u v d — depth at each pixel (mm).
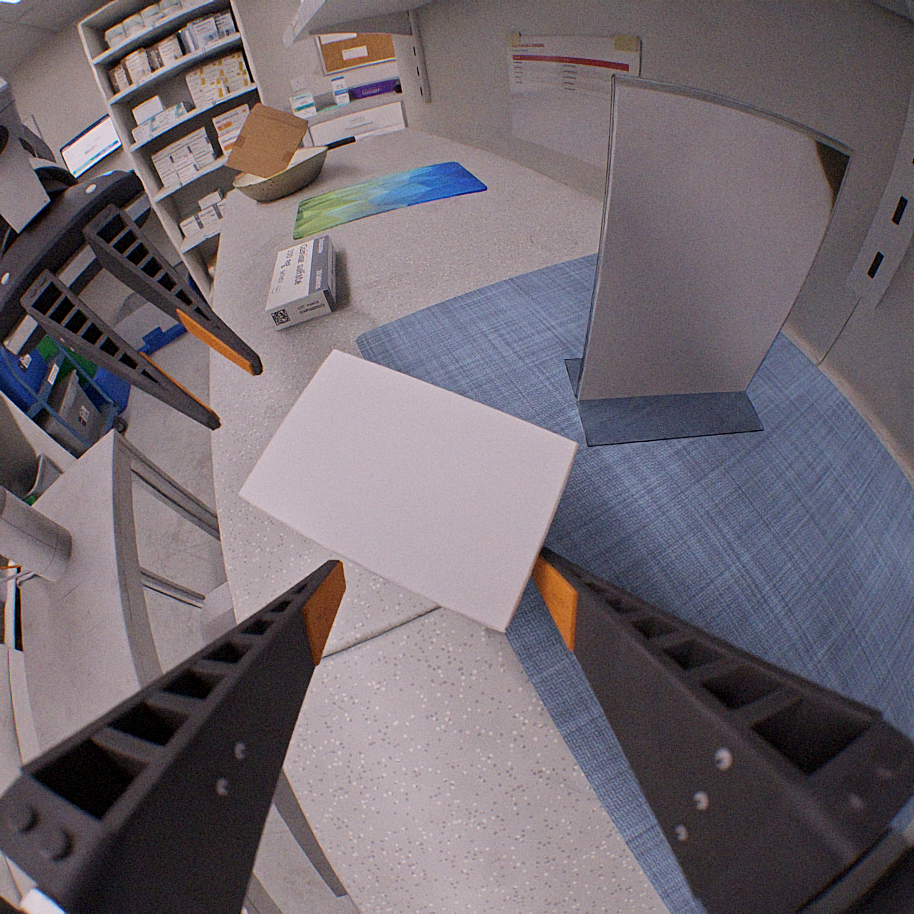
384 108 1414
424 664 169
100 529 407
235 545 212
